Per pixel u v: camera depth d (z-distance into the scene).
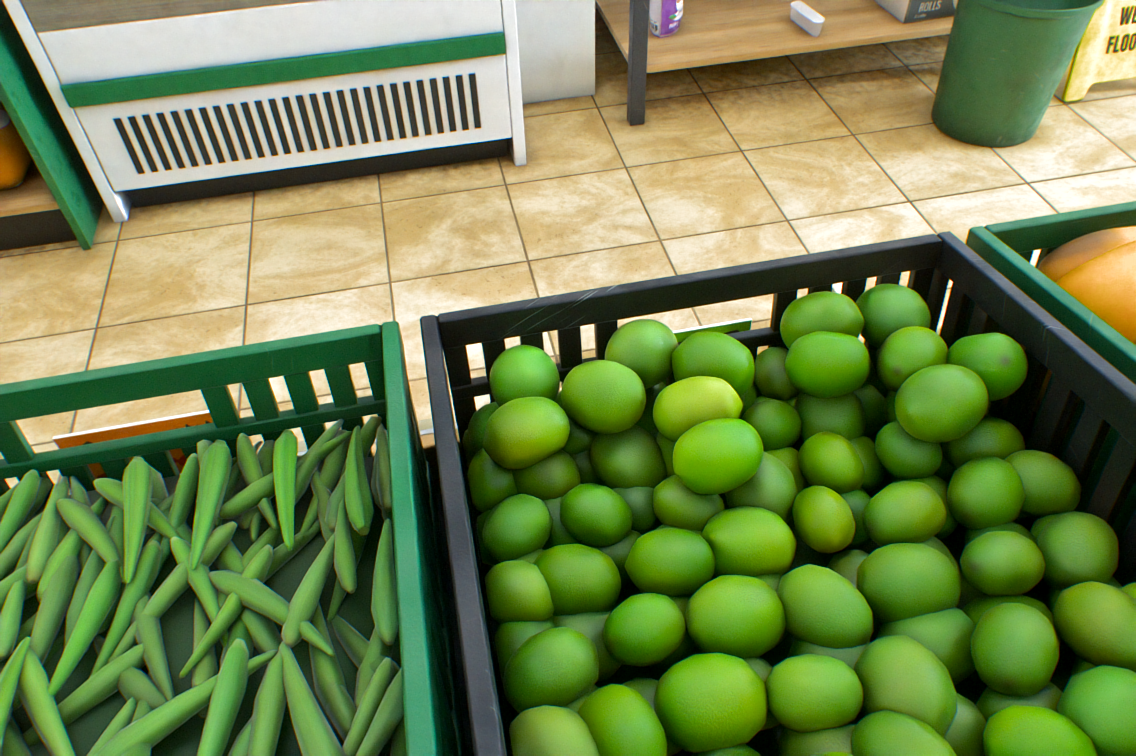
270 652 0.451
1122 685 0.402
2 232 1.937
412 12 1.833
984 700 0.437
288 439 0.559
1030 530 0.527
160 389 0.558
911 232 1.930
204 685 0.433
